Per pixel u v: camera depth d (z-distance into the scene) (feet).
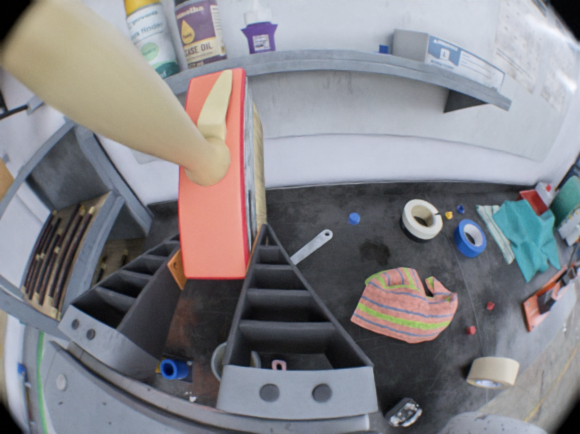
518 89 0.703
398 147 1.558
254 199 0.329
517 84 0.670
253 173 0.338
